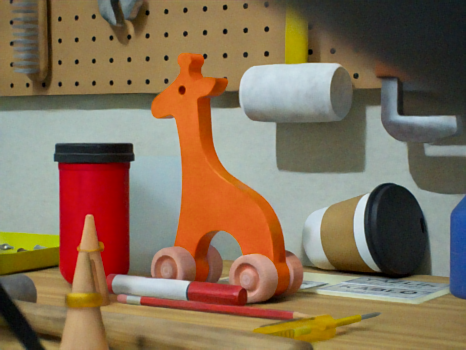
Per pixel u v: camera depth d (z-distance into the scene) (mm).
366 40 81
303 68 1023
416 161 1040
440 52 76
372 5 73
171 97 917
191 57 903
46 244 1188
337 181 1086
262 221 860
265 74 1039
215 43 1131
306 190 1105
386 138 1056
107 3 1172
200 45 1142
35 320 697
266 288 839
